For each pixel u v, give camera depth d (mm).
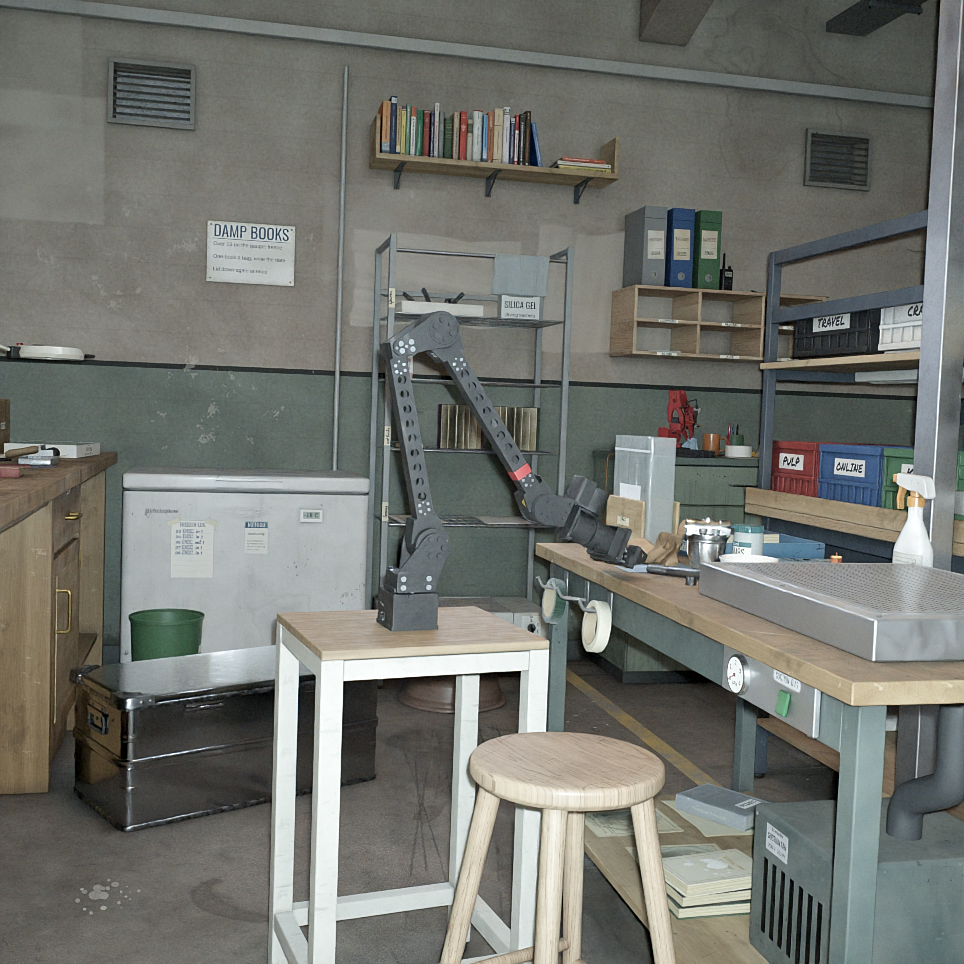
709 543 2314
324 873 1854
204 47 4610
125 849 2782
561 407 4579
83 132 4526
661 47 5051
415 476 2038
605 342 5081
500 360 4976
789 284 5267
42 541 3114
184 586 4125
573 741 1777
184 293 4654
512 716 4138
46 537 3116
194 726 2992
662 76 5019
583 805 1540
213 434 4717
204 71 4616
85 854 2743
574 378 5059
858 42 5267
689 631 1917
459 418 4674
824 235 5291
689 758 3701
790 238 5253
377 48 4756
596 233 5038
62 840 2824
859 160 5367
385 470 4425
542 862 1559
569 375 5052
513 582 5055
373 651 1860
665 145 5085
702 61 5099
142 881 2600
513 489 5027
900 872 1735
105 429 4618
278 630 2137
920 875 1744
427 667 1900
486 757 1674
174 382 4668
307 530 4214
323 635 1955
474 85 4871
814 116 5241
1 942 2285
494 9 4870
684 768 3591
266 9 4655
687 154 5112
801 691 1527
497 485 5009
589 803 1541
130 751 2887
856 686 1369
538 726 1986
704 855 2225
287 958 2041
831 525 3040
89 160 4538
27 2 4411
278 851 2148
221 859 2742
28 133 4480
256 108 4672
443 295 4857
